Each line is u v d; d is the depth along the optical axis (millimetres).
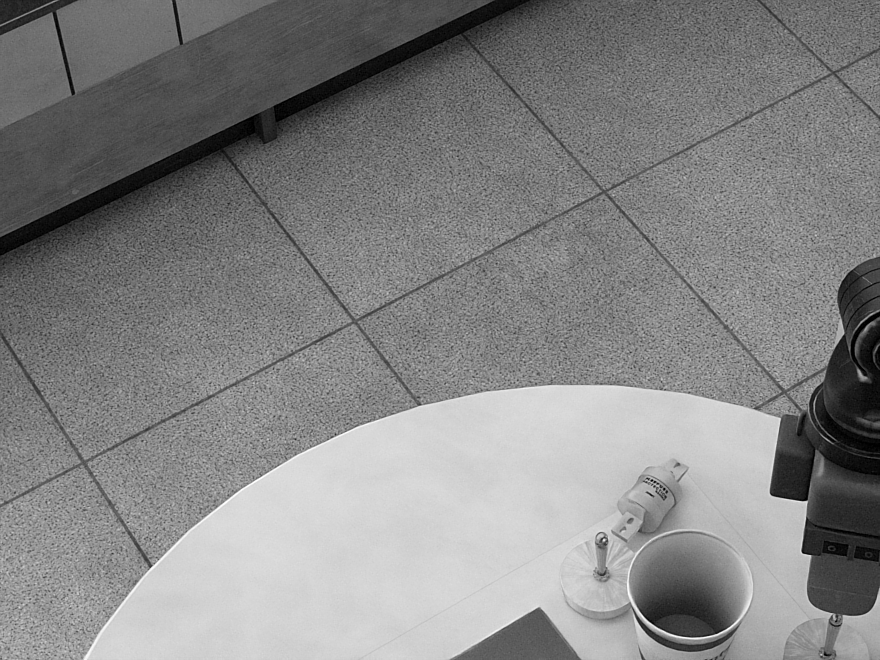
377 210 2455
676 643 1214
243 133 2516
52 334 2363
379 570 1329
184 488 2242
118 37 2231
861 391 1105
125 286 2400
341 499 1359
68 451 2273
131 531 2213
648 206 2449
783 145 2498
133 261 2420
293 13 2354
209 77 2351
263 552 1338
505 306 2371
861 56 2578
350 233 2437
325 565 1332
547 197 2461
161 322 2369
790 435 1164
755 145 2499
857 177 2468
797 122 2519
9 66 2173
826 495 1124
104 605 2163
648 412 1393
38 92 2222
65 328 2368
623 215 2443
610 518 1347
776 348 2329
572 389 1405
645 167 2484
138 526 2216
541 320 2359
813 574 1185
